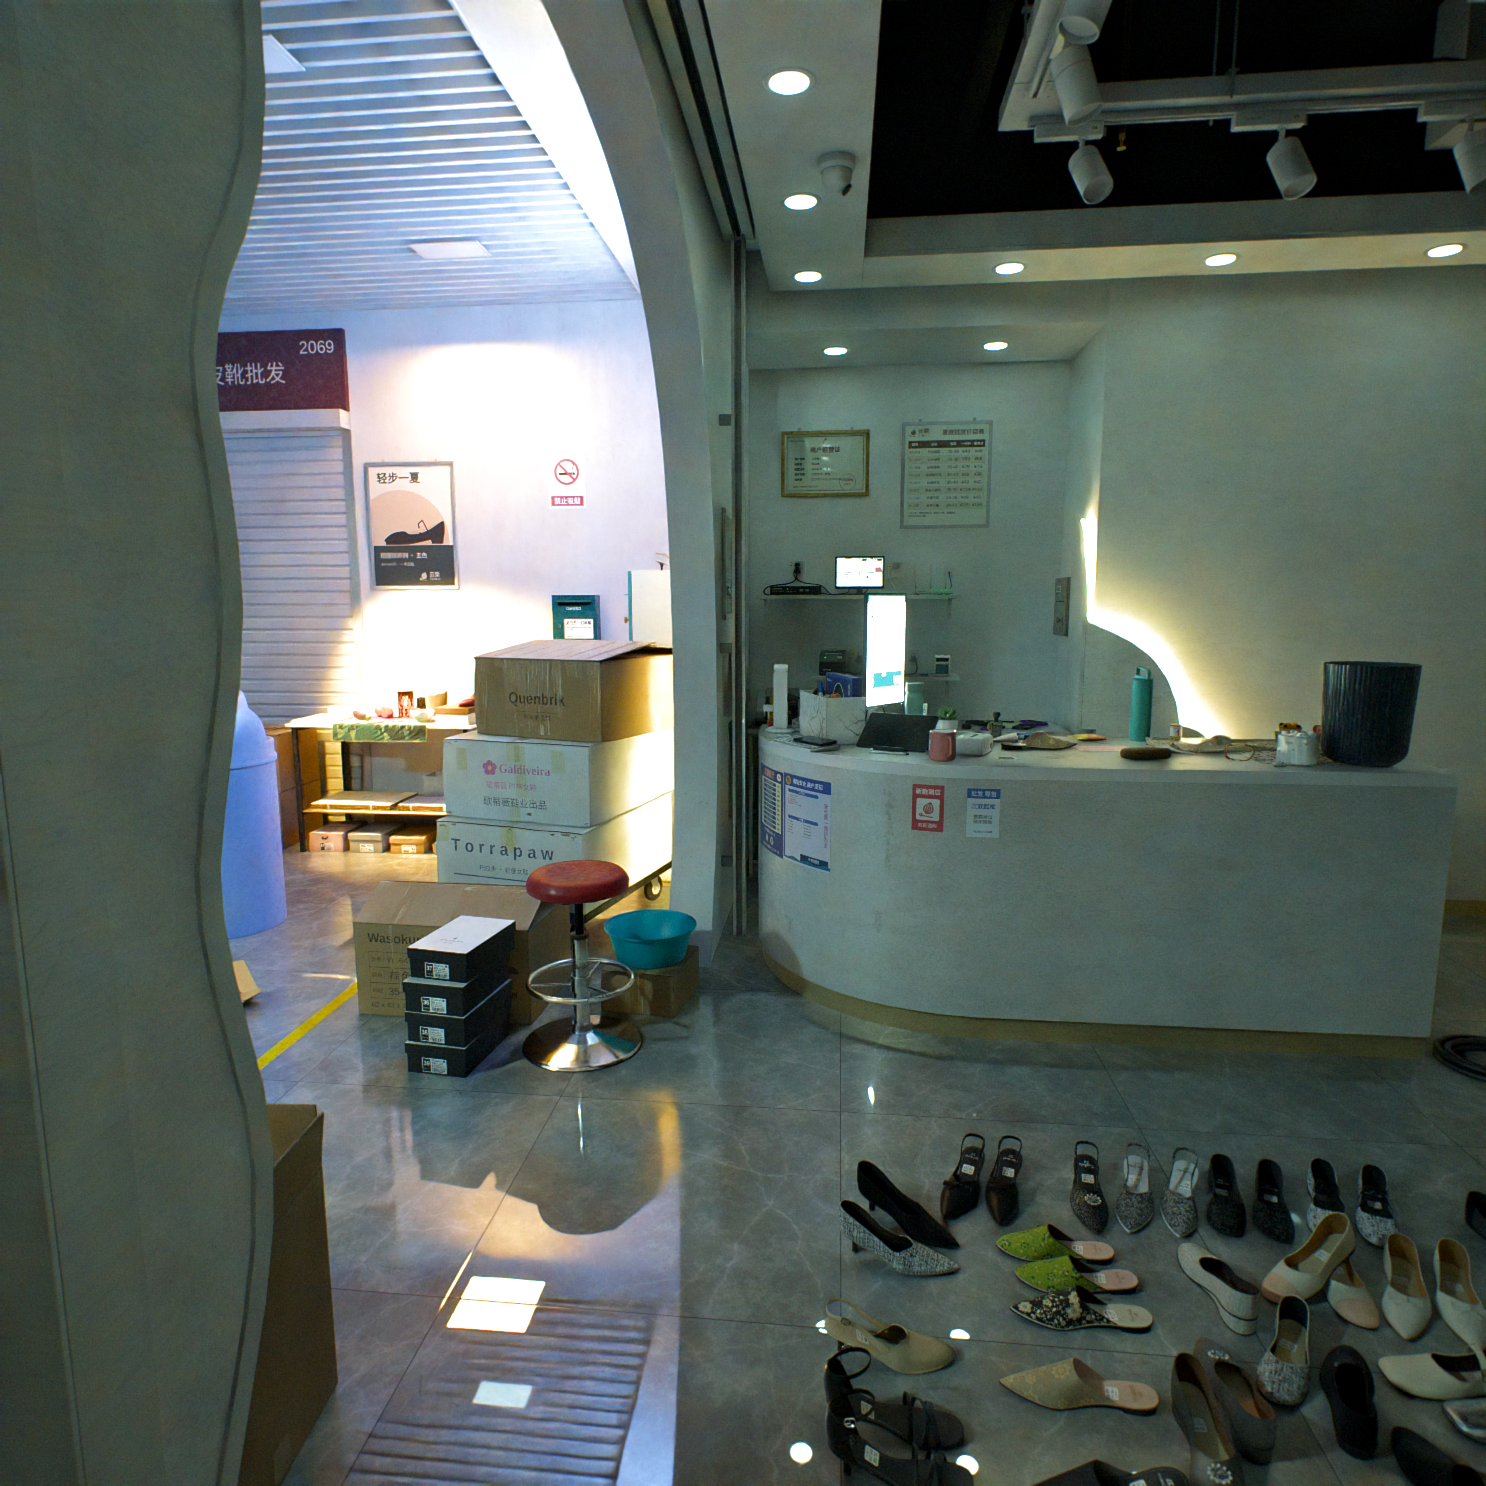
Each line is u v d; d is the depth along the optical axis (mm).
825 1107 2652
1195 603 4201
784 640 5083
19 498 438
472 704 5260
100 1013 491
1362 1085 2763
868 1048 3001
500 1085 2778
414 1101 2691
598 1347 1800
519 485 5520
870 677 3687
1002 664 4975
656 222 2815
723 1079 2809
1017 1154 2342
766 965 3690
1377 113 3572
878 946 3121
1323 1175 2285
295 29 2852
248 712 3996
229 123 747
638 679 3847
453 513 5573
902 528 4917
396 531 5635
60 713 463
